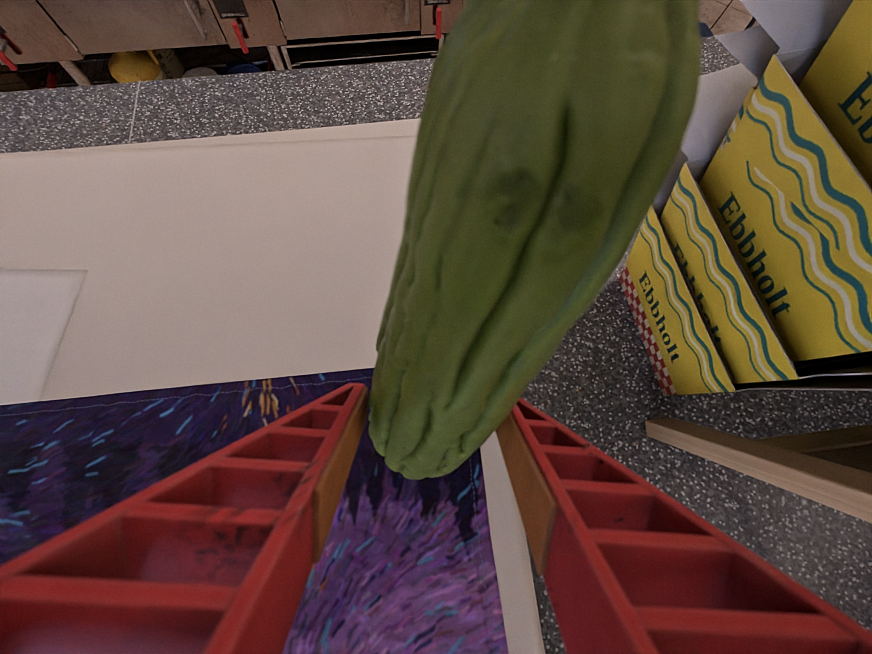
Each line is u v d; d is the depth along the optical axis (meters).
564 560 0.059
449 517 0.230
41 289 0.276
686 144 0.196
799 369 0.219
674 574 0.057
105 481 0.230
